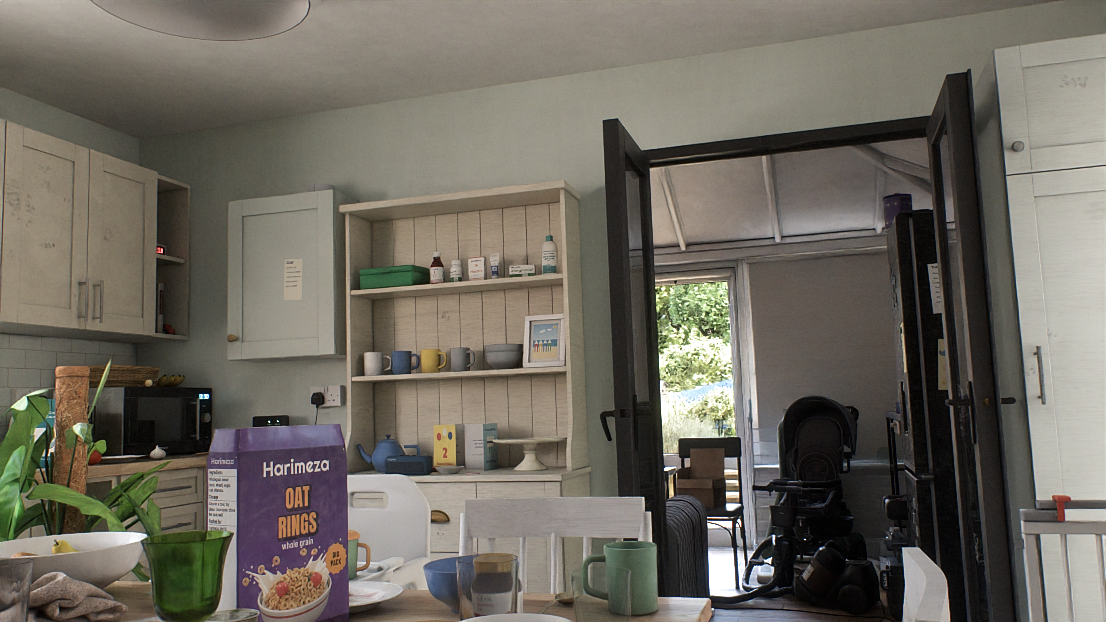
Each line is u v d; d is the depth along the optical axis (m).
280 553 1.156
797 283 6.300
